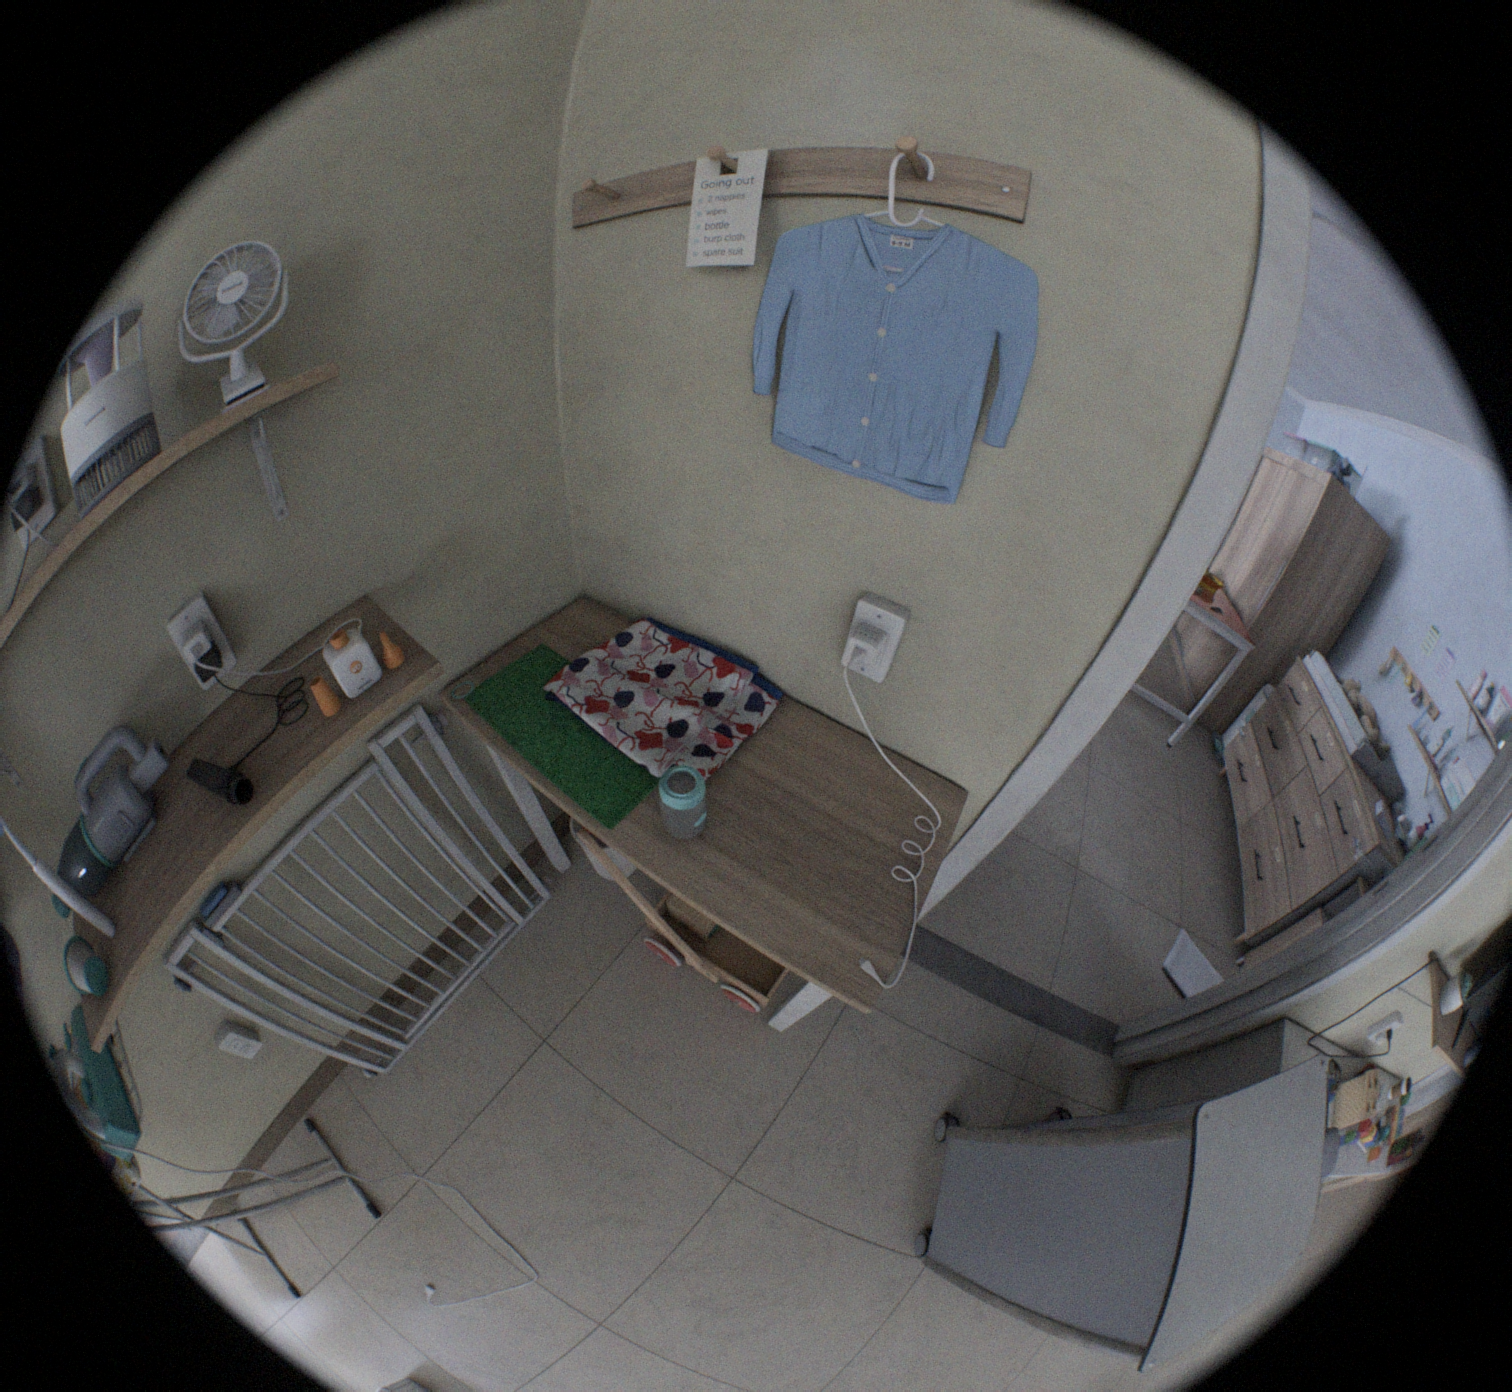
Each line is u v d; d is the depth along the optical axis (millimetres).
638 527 801
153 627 247
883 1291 574
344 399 375
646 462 697
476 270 402
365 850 746
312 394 328
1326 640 1317
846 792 720
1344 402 828
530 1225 633
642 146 299
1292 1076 249
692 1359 403
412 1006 964
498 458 662
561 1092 907
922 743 750
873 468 475
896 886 619
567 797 664
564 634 915
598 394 649
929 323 337
